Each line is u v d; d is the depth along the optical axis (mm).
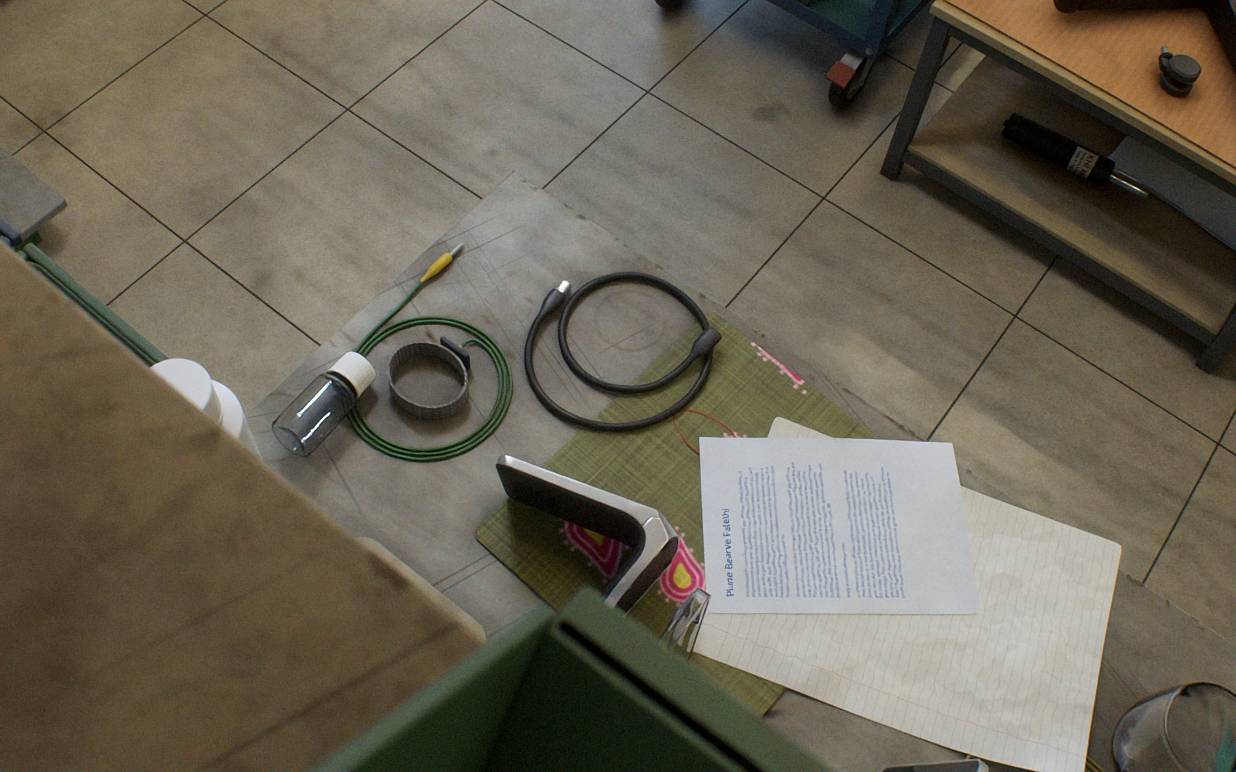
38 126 2243
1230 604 1855
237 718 209
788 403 1023
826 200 2249
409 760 150
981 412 2021
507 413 1006
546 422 1003
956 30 1952
